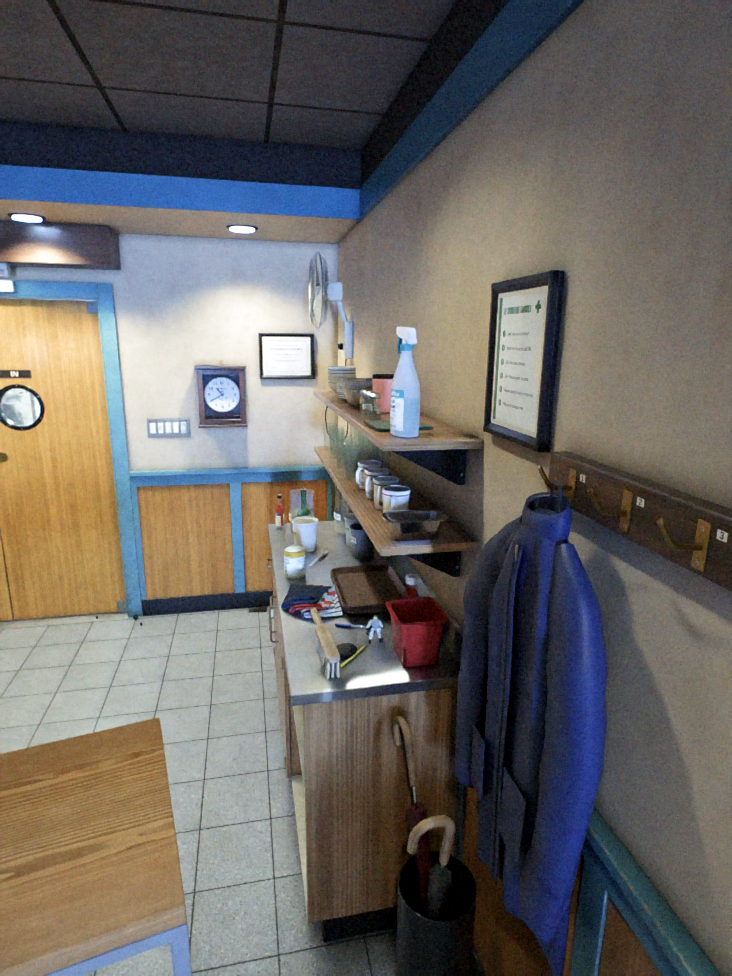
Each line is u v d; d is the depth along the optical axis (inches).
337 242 140.59
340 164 109.36
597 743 34.63
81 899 35.41
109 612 155.27
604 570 40.10
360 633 74.70
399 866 70.80
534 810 40.95
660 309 33.74
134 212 109.65
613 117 37.23
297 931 73.01
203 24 66.10
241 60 74.57
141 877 36.90
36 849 38.81
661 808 35.35
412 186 80.30
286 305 143.85
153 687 123.33
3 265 123.60
